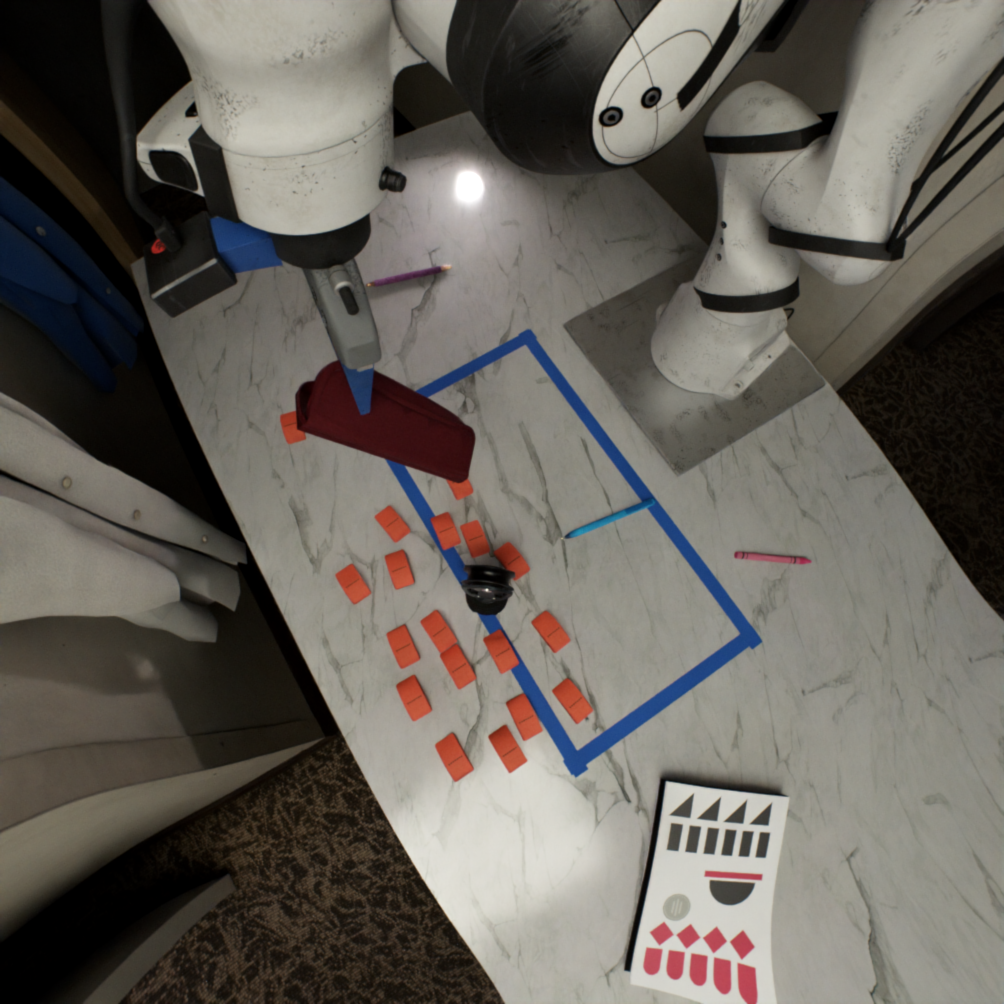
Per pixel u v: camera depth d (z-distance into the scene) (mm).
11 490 463
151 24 2299
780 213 523
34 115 1144
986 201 630
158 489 1171
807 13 694
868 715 694
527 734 670
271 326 853
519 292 885
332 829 1352
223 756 786
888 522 781
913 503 792
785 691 704
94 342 1027
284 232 253
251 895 1284
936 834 648
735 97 517
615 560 752
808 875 629
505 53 153
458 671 687
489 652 704
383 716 682
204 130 213
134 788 546
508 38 150
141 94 2182
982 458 1738
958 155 634
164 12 172
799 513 781
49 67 2174
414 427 499
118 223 1250
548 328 865
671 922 582
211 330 848
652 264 911
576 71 153
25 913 1000
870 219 460
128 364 1102
